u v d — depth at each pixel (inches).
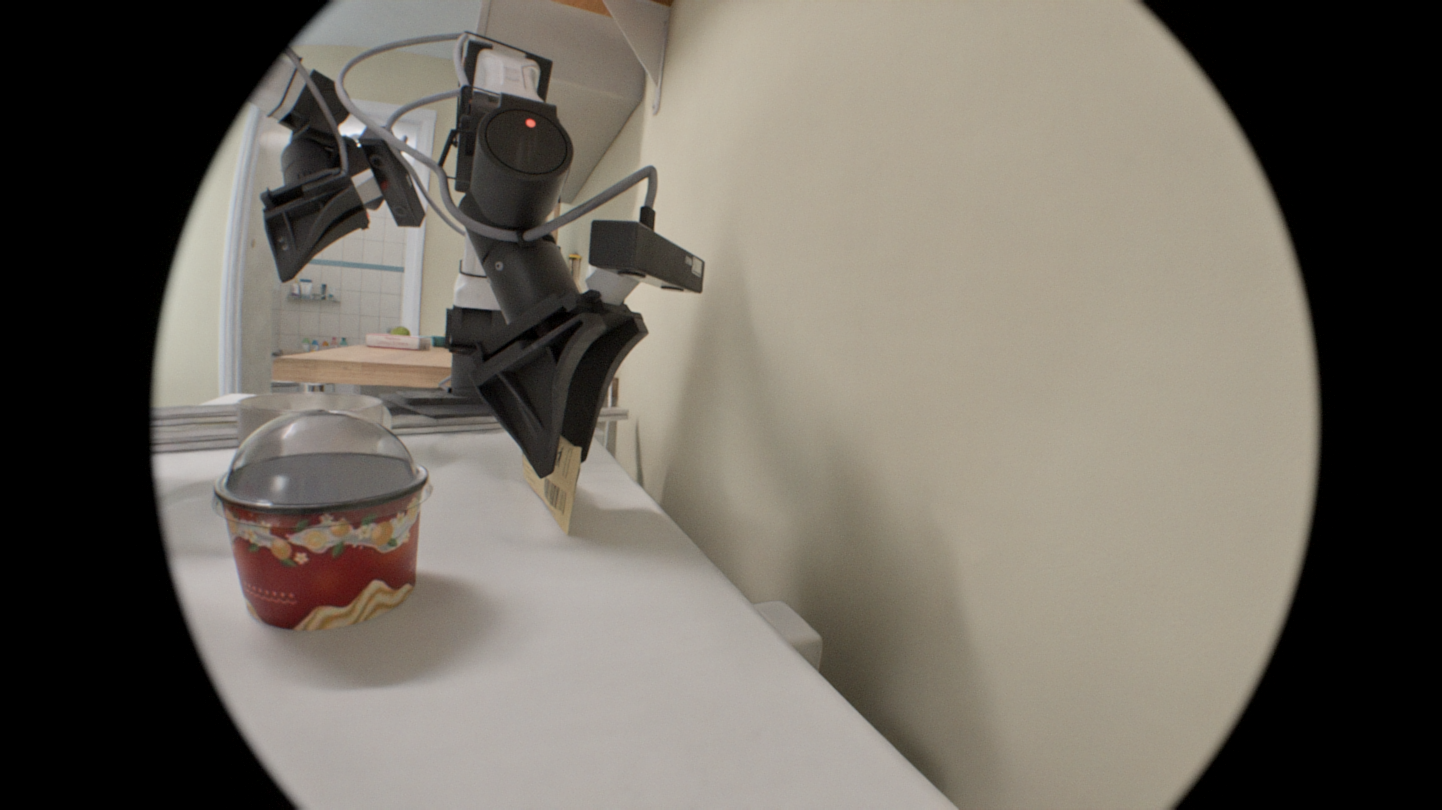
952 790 10.53
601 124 42.41
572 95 37.09
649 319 32.96
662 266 12.42
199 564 8.73
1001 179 10.13
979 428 10.60
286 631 7.54
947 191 11.46
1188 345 7.03
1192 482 6.94
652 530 14.62
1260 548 5.96
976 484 10.62
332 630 7.89
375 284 200.25
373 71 86.70
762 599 18.60
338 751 5.45
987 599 10.21
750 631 9.81
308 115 19.09
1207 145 6.51
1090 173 8.40
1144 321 7.65
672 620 9.91
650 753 6.44
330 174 18.68
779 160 18.49
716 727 7.09
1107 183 8.13
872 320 13.74
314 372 30.94
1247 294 6.21
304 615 7.63
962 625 10.73
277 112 18.65
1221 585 6.42
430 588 9.87
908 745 11.85
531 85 17.30
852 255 14.58
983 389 10.54
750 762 6.47
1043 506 9.22
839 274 15.11
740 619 10.22
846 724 7.39
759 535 18.96
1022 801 8.97
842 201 15.05
